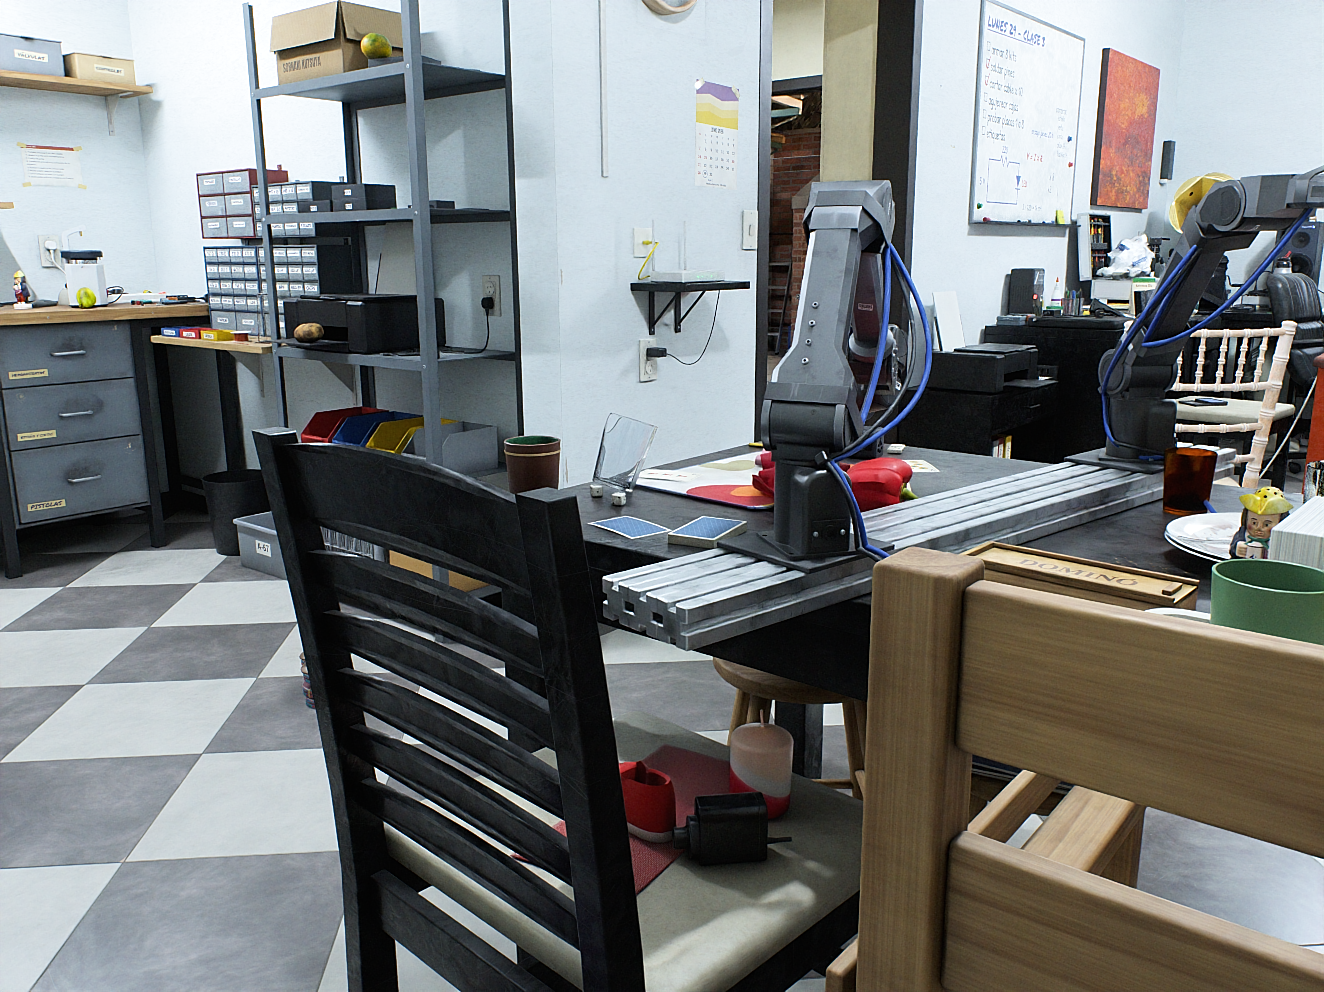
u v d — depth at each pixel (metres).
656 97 2.942
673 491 1.491
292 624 3.176
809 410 1.018
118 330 3.779
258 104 3.181
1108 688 0.330
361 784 1.127
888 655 0.368
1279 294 4.965
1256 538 0.930
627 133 2.873
